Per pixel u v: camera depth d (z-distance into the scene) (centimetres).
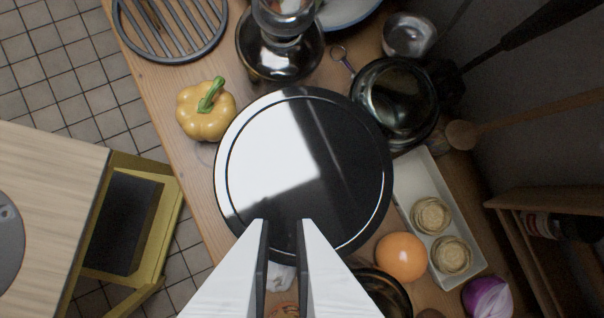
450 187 57.5
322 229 37.6
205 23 55.5
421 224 53.7
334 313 6.8
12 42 133.6
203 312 6.8
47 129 132.1
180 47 52.9
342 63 57.2
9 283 54.8
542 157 45.2
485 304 51.7
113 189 109.1
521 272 57.6
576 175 41.4
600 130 36.3
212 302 7.1
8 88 131.9
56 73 134.4
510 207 45.2
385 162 38.8
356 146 38.9
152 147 135.9
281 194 37.5
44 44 134.9
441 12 51.7
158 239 118.8
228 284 7.8
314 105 38.8
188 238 134.2
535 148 45.6
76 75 135.2
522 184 50.8
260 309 9.0
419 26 53.3
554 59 37.8
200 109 46.0
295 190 37.7
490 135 53.0
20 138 57.6
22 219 56.4
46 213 57.0
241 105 54.9
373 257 55.0
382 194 38.4
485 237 57.4
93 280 128.9
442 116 58.6
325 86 56.7
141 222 109.1
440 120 58.5
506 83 45.7
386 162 38.8
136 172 120.0
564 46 36.2
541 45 38.6
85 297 128.1
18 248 54.8
